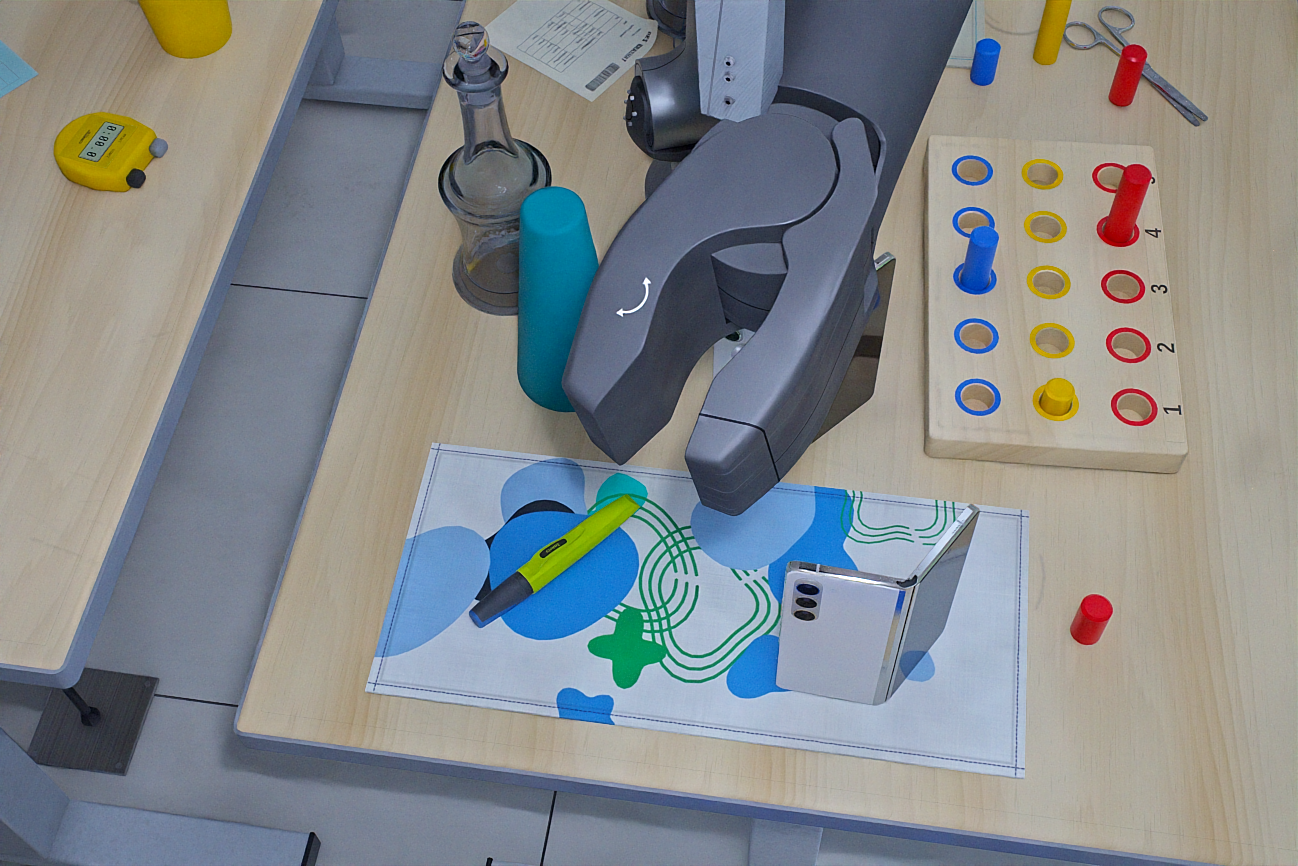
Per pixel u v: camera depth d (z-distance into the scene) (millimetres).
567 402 1066
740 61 507
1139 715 939
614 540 1014
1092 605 942
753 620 978
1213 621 972
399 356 1106
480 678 962
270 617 995
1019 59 1255
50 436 1003
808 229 500
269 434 1966
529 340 1032
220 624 1818
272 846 1621
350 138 2251
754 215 505
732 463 492
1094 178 1145
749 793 919
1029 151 1162
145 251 1088
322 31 1232
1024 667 955
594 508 1028
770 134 514
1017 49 1261
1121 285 1103
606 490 1035
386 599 997
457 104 1244
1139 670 955
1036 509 1021
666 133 1074
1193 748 926
